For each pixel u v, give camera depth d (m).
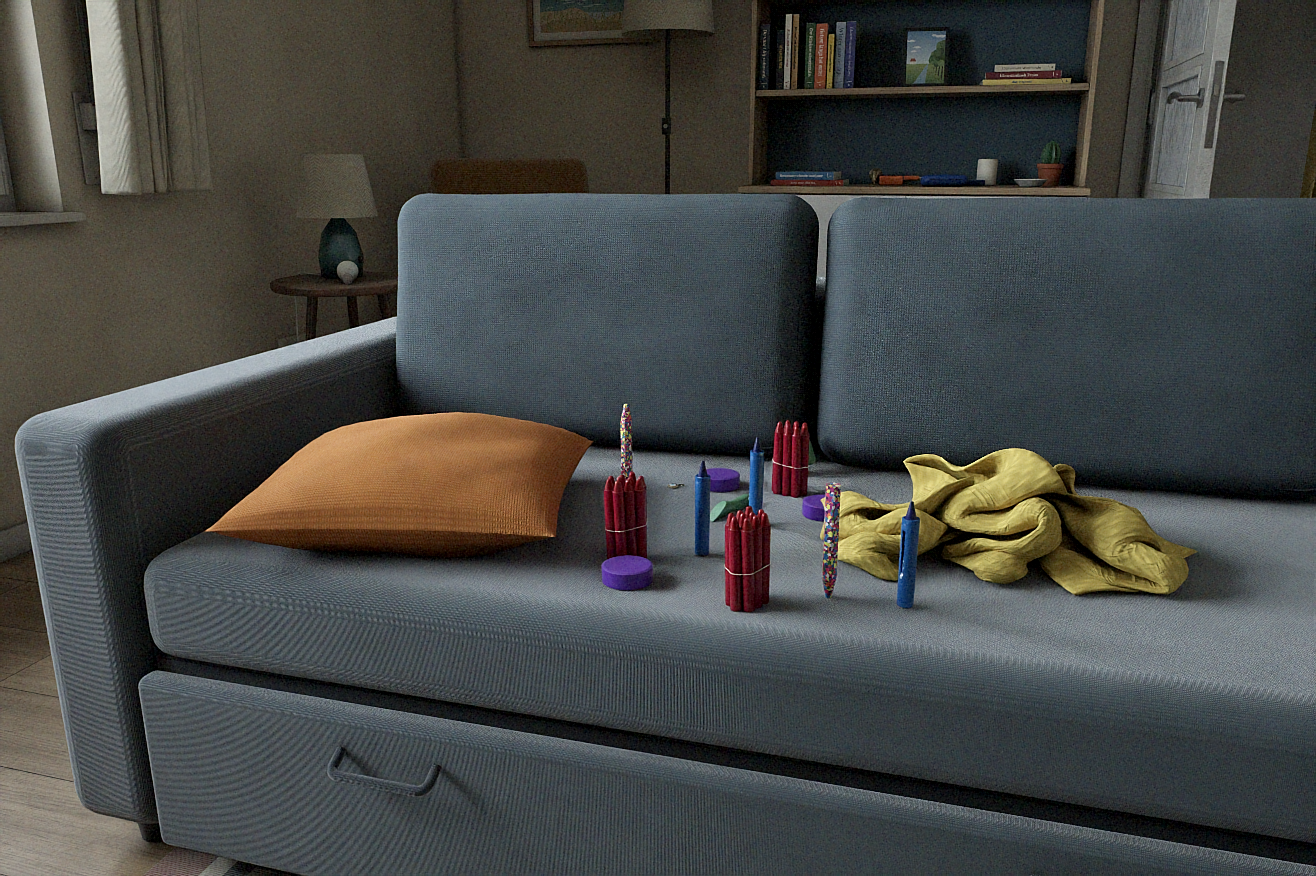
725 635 1.020
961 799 0.998
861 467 1.549
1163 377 1.348
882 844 0.985
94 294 2.550
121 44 2.370
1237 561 1.186
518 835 1.113
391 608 1.115
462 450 1.232
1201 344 1.331
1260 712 0.883
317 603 1.140
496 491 1.163
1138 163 3.585
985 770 0.956
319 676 1.171
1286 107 4.352
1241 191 4.481
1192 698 0.900
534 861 1.116
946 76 3.571
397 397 1.711
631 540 1.171
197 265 2.884
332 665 1.153
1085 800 0.941
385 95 3.730
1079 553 1.175
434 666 1.112
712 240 1.508
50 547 1.226
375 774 1.150
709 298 1.514
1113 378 1.365
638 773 1.048
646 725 1.055
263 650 1.177
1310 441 1.317
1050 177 3.549
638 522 1.171
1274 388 1.317
